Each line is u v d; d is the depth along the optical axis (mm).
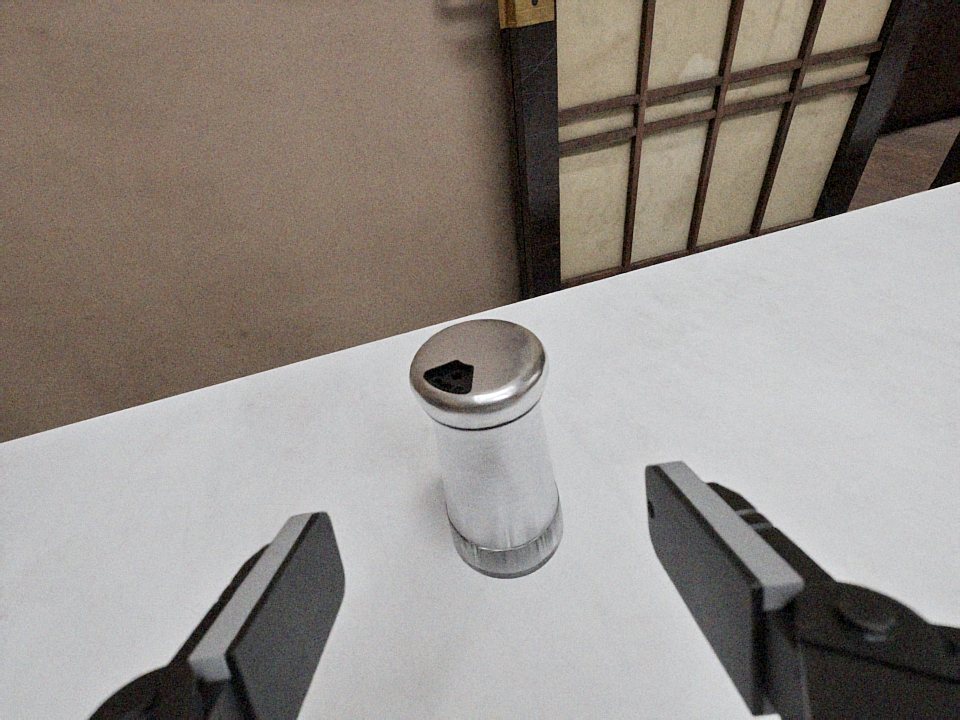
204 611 232
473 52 442
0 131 396
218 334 562
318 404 345
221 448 323
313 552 86
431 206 526
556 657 193
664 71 433
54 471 330
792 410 276
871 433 255
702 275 406
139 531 277
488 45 441
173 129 424
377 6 403
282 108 434
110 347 540
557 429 291
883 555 205
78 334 521
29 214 438
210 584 243
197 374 590
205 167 449
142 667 215
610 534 232
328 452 305
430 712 185
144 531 276
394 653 204
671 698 177
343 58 421
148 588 246
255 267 521
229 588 79
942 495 223
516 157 470
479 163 509
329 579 91
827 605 51
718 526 68
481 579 224
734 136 492
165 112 414
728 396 292
